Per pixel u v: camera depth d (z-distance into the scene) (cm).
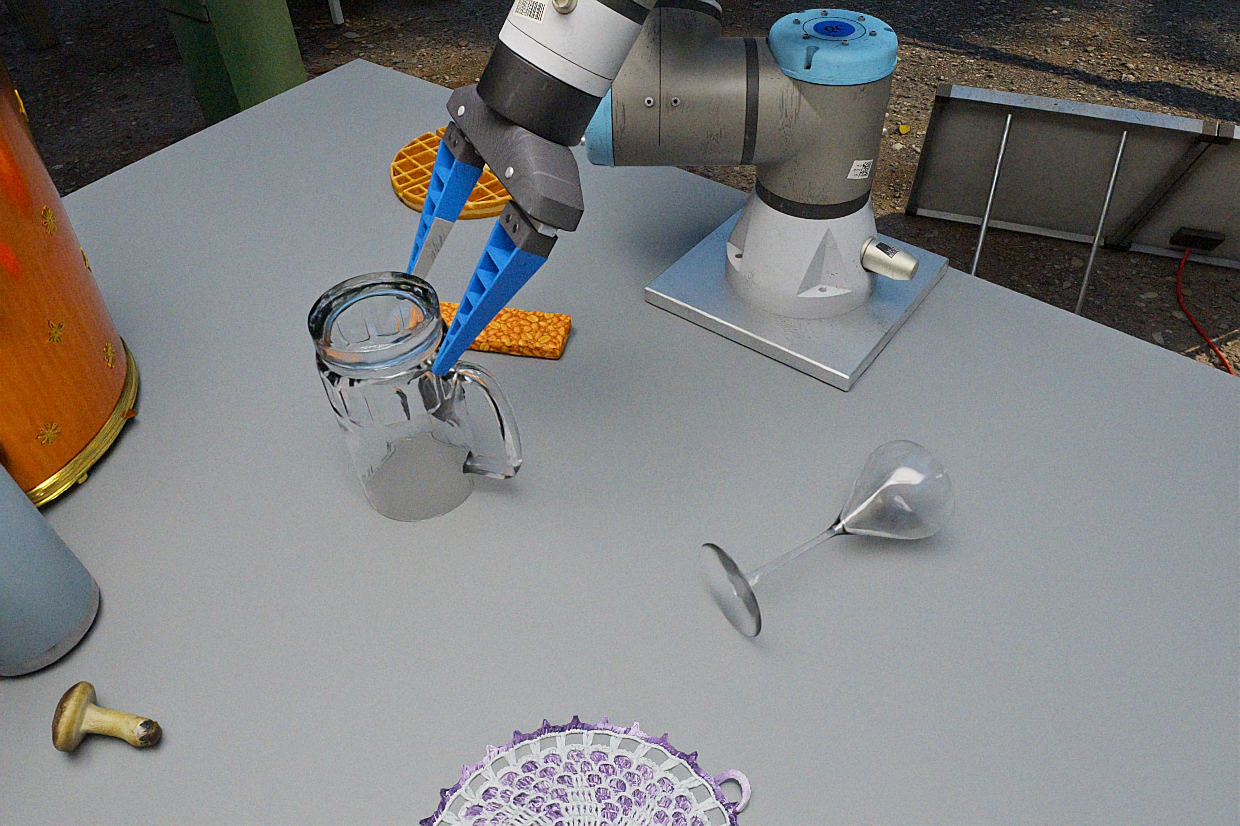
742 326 68.1
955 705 47.2
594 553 55.2
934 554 54.3
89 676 49.6
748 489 58.5
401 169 87.9
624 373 67.0
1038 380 65.3
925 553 54.4
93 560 55.6
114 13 349.4
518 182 42.3
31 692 48.9
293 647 50.8
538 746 46.1
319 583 54.0
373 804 44.2
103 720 45.8
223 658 50.4
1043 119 167.6
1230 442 60.2
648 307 72.7
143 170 92.3
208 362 69.3
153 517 58.1
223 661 50.2
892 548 54.8
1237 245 194.4
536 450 61.5
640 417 63.6
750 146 60.3
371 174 89.7
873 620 51.2
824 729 46.5
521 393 65.7
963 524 55.9
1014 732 46.0
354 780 45.1
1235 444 60.1
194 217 85.0
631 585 53.4
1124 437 60.9
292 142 95.4
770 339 67.0
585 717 47.4
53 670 49.9
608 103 58.5
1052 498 57.2
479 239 80.5
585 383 66.3
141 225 84.4
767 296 68.3
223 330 72.1
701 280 72.5
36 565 46.4
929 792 43.9
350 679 49.3
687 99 58.3
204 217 84.9
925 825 42.7
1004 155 184.6
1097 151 173.3
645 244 79.2
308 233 82.2
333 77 107.4
